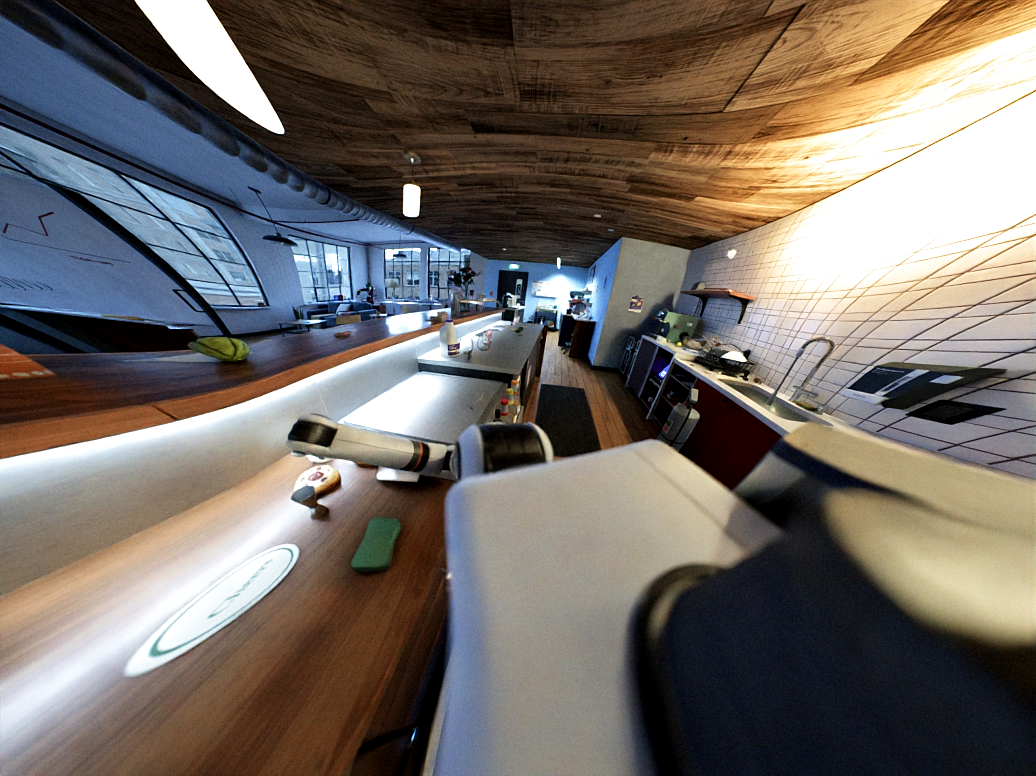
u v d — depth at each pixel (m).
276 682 0.233
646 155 1.078
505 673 0.052
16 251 1.514
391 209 2.288
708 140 0.947
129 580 0.305
